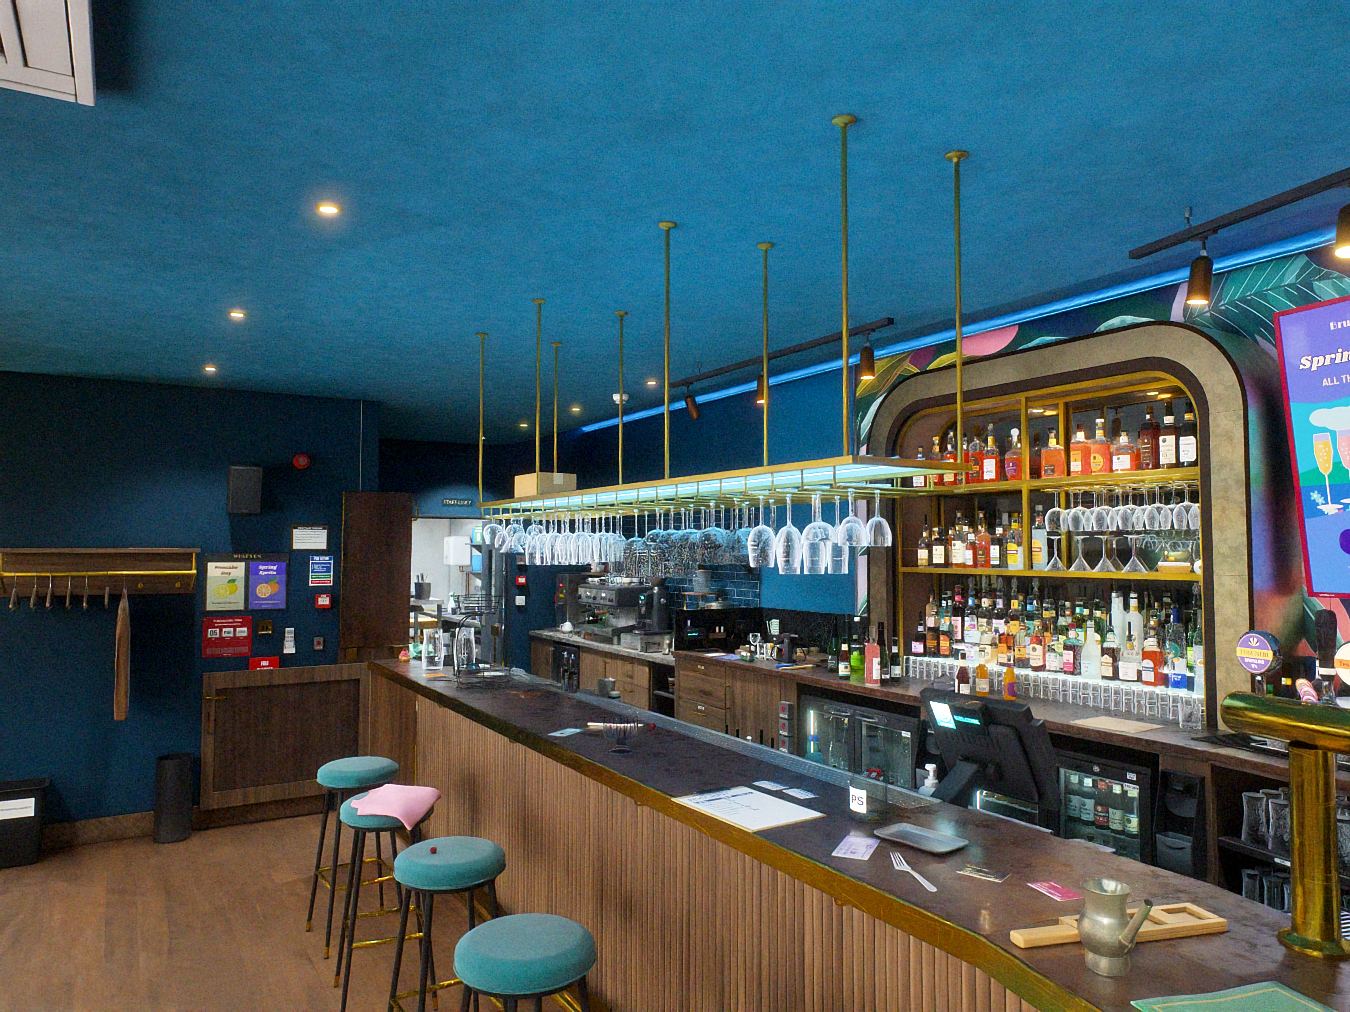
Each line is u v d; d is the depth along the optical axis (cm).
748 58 191.2
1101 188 259.6
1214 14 175.3
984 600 490.0
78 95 199.2
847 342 215.1
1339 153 236.5
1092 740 364.5
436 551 1326.5
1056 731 378.4
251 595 589.3
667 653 703.0
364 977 371.4
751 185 257.9
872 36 183.0
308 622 606.8
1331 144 231.3
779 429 671.1
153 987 362.6
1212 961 139.9
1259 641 154.5
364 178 253.4
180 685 567.6
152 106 212.4
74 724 539.1
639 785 246.0
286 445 604.3
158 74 198.0
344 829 567.5
